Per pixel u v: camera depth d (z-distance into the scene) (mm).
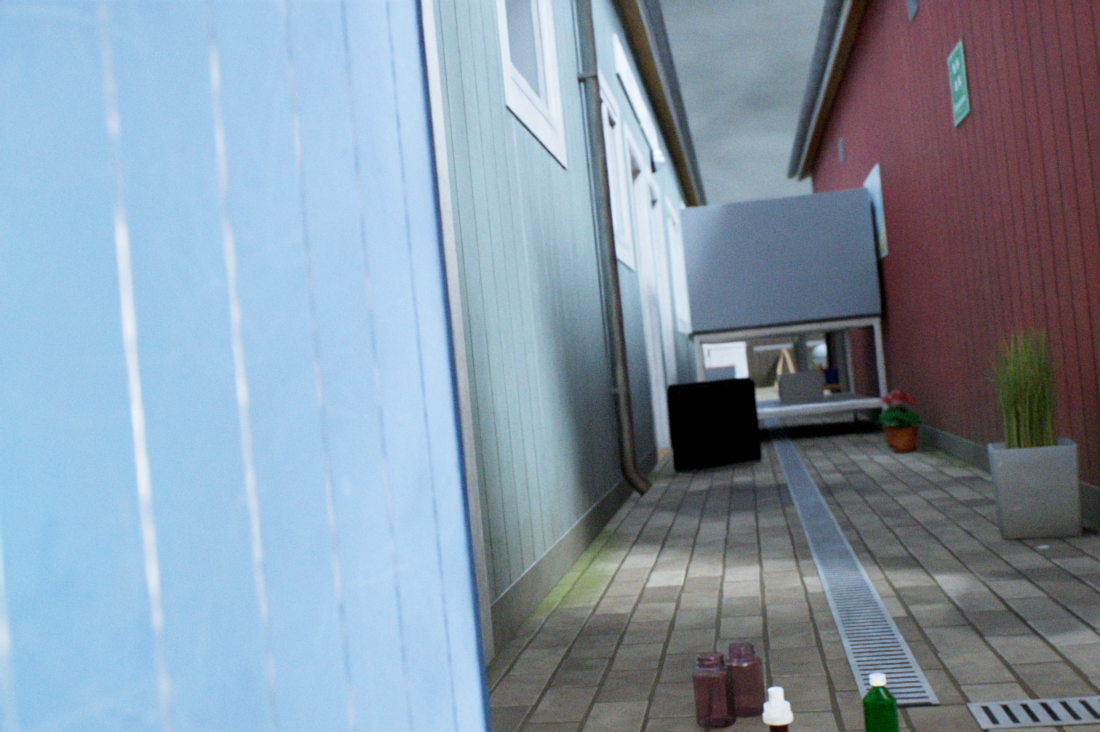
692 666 2138
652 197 9307
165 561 494
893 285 7036
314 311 682
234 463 565
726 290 7618
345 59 774
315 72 719
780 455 6525
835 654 2120
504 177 3005
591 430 4163
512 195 3092
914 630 2236
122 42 499
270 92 649
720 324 7625
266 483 597
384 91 849
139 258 497
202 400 540
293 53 687
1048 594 2420
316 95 717
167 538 497
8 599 392
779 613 2508
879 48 6574
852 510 4004
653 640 2378
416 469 837
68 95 456
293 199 667
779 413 7585
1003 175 3936
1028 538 3093
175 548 503
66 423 435
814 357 17098
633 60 8279
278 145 653
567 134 4318
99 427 456
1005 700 1741
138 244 497
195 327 540
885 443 6644
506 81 3136
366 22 824
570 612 2740
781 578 2901
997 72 3864
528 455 2954
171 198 529
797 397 8533
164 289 515
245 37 623
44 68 441
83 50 469
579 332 4112
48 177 438
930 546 3142
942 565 2851
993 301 4299
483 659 958
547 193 3698
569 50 4636
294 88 684
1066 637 2057
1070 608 2272
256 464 588
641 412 6156
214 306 560
